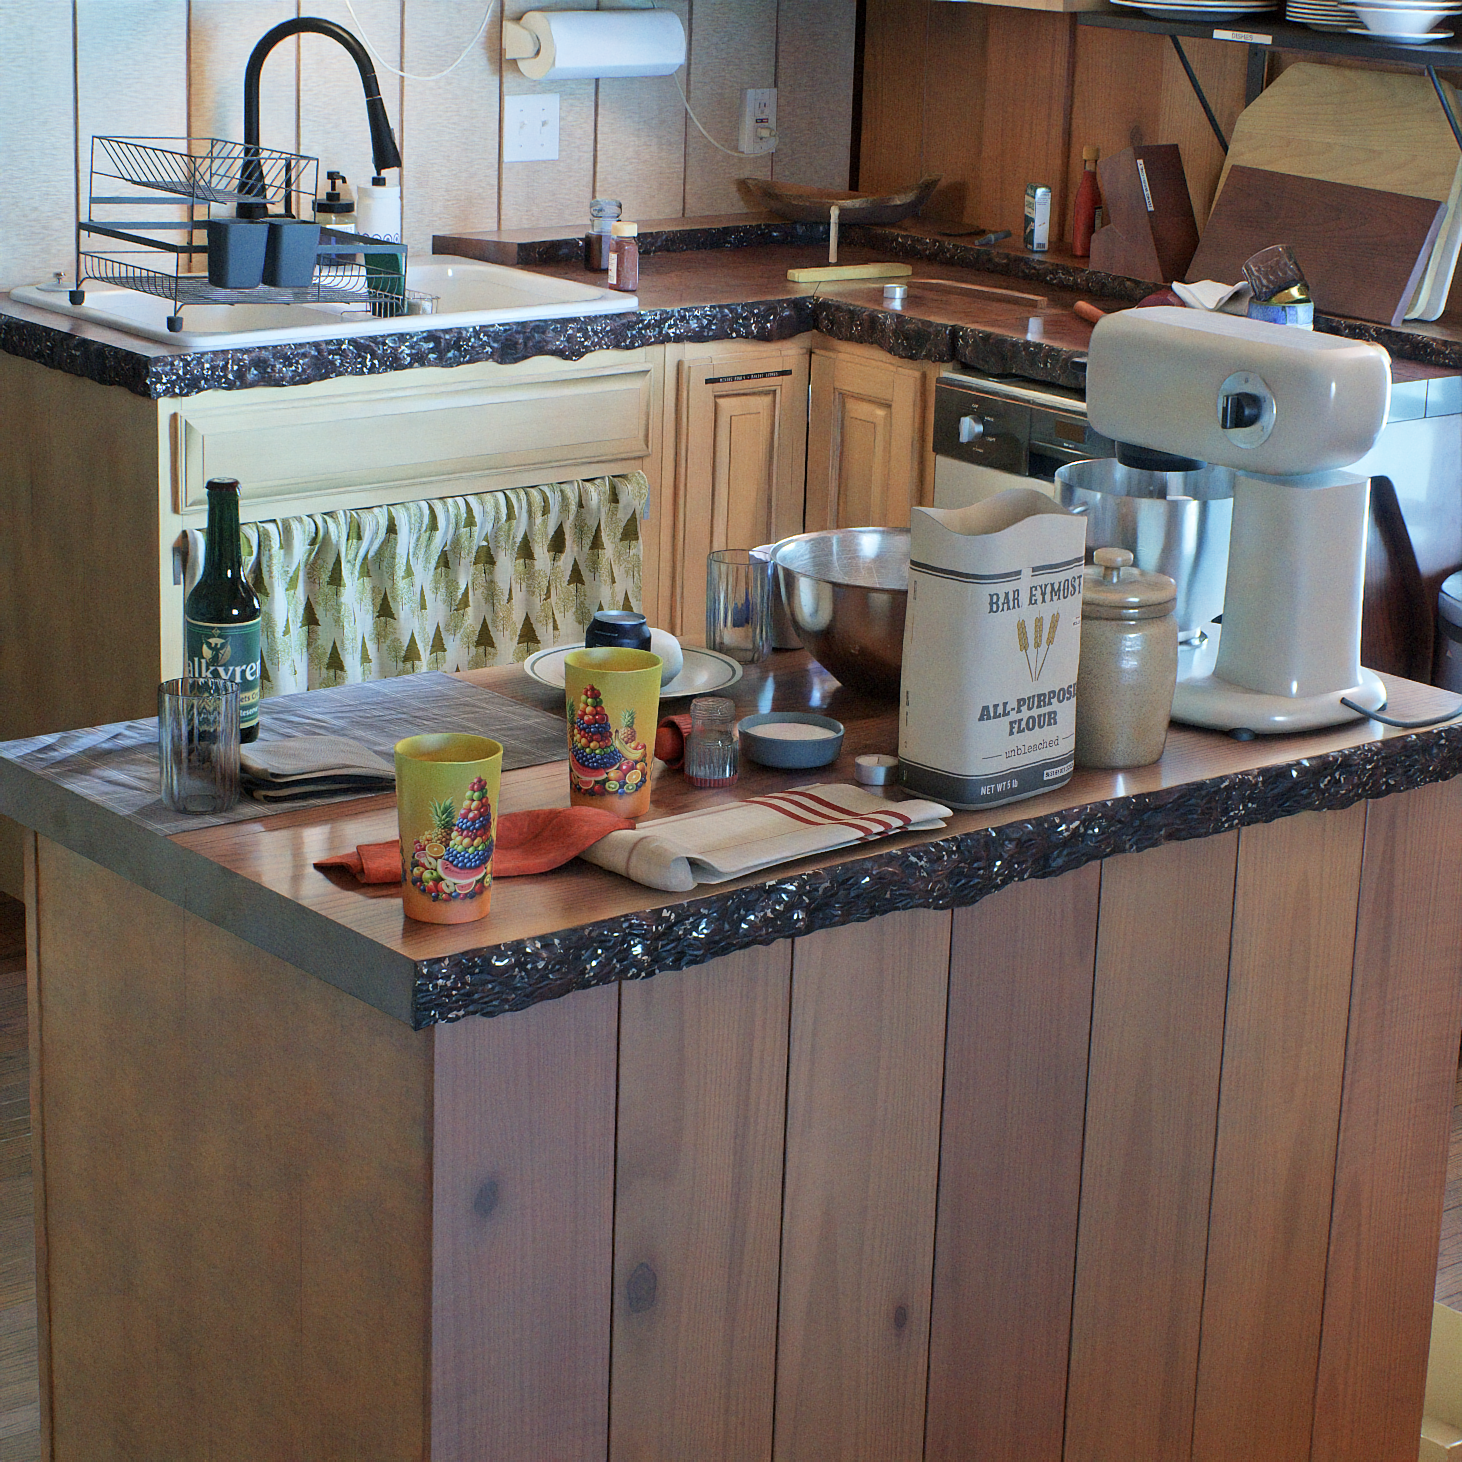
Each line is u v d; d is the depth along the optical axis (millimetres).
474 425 5192
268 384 4949
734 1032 2696
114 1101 2910
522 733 3039
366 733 3022
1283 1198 3196
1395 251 5236
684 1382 2750
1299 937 3122
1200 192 5727
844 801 2844
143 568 4961
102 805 2792
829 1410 2866
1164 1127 3061
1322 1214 3241
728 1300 2760
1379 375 3071
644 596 5507
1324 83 5438
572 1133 2612
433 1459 2598
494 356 5201
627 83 6012
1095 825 2904
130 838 2767
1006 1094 2916
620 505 5414
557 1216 2622
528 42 5763
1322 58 5506
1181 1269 3123
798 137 6288
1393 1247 3326
